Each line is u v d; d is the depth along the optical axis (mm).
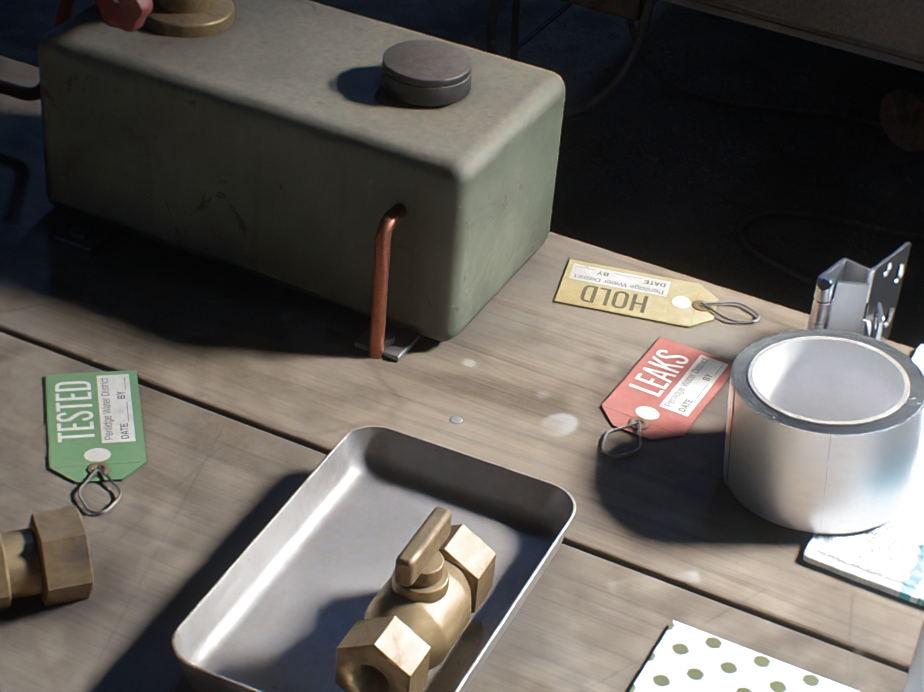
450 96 1156
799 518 1054
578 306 1231
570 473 1092
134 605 977
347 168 1137
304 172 1153
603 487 1084
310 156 1145
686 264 2932
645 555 1039
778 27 2508
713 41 3575
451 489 1060
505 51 3458
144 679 935
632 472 1097
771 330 1227
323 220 1165
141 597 982
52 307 1185
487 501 1054
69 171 1239
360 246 1162
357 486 1060
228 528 1031
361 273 1172
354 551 1017
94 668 939
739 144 3255
